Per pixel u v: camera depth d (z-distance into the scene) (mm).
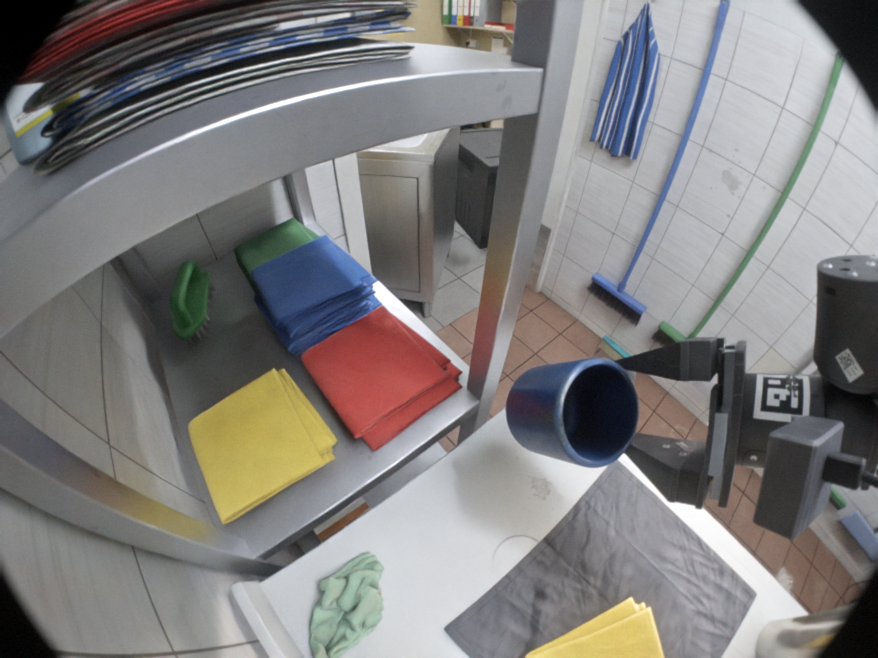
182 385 458
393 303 572
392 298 579
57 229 72
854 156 473
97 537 155
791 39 442
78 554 126
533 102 179
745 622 261
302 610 305
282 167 120
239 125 98
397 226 1373
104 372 296
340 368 455
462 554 355
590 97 1103
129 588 153
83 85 80
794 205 720
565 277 1724
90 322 305
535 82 169
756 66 589
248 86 134
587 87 1065
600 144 1175
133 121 113
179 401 441
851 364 102
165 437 385
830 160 550
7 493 91
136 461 277
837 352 111
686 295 1223
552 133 206
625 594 313
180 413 428
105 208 82
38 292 75
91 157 93
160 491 291
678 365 190
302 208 691
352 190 786
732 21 554
